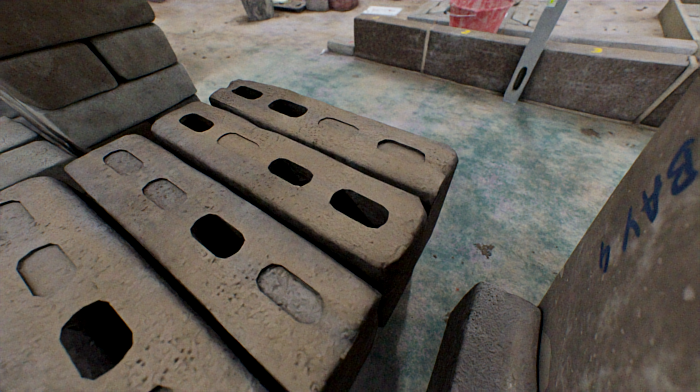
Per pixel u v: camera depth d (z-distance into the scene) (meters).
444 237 0.727
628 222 0.214
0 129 0.465
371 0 2.443
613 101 1.002
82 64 0.382
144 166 0.329
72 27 0.364
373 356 0.544
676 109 0.196
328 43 1.610
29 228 0.275
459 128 1.059
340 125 0.375
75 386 0.181
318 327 0.199
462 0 1.468
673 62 0.878
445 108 1.161
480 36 1.129
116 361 0.228
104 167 0.330
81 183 0.314
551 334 0.341
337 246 0.249
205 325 0.207
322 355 0.185
